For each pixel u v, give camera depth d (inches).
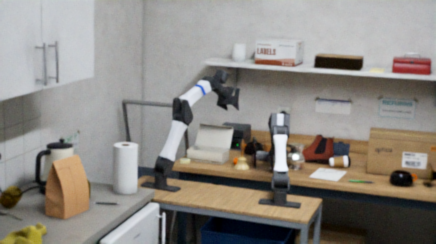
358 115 166.96
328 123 169.39
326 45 166.13
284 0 167.09
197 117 178.97
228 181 149.84
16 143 127.24
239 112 175.44
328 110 168.75
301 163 150.44
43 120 136.03
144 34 179.05
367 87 165.16
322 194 144.32
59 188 113.78
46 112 136.83
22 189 128.24
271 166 146.88
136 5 173.55
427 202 138.47
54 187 114.10
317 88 168.61
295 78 169.72
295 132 172.18
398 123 164.62
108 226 112.13
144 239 124.00
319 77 167.99
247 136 169.29
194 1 173.59
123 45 168.26
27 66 106.23
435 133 154.13
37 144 134.14
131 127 177.39
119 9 164.35
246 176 146.55
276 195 130.05
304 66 161.85
